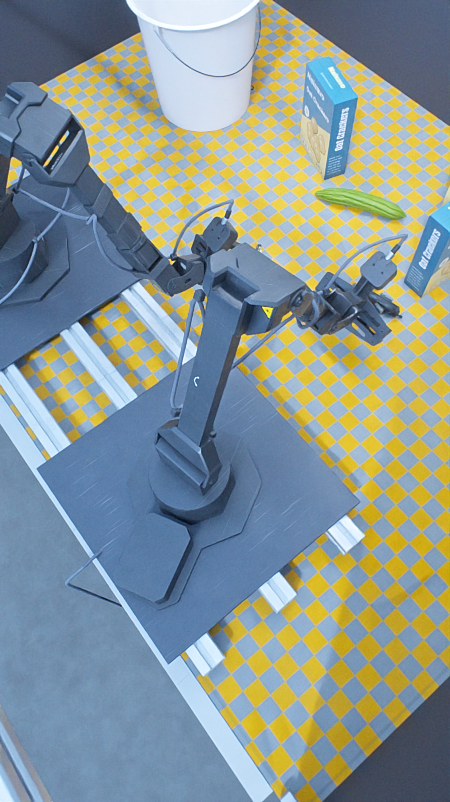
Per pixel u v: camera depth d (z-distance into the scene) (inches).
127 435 38.65
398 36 50.12
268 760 32.14
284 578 34.65
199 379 27.30
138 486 36.78
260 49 56.97
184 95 49.06
